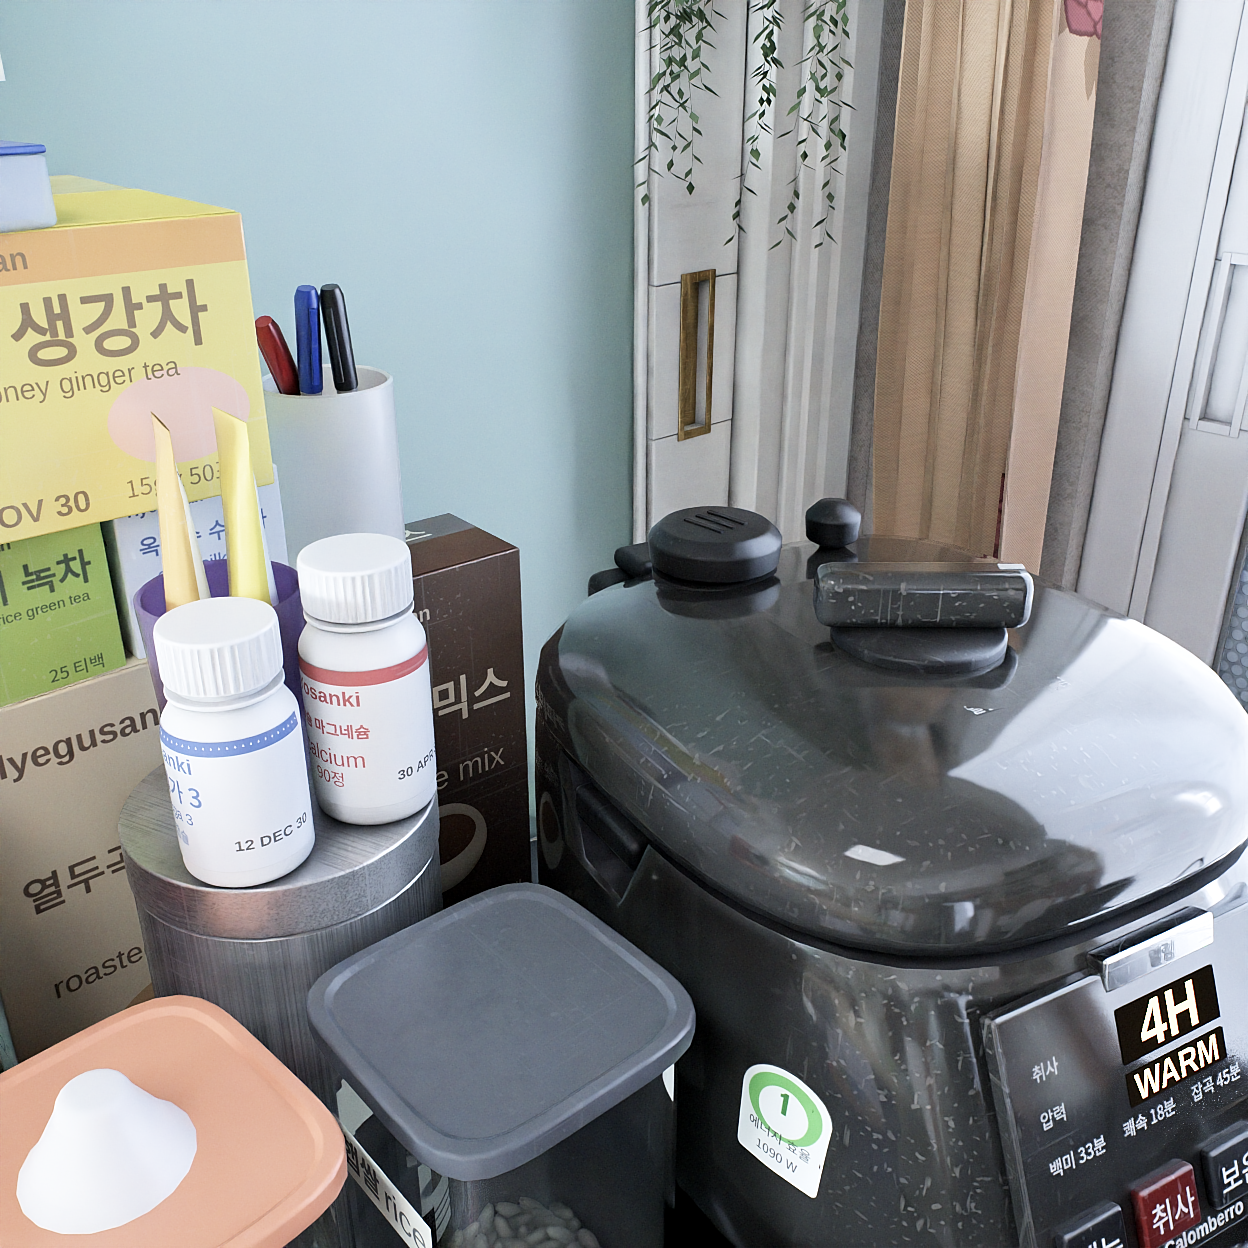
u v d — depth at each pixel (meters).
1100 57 0.831
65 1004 0.509
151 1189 0.339
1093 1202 0.424
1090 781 0.436
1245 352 0.856
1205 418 0.889
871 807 0.423
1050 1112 0.416
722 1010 0.463
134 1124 0.340
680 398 0.915
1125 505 0.933
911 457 0.929
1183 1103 0.444
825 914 0.421
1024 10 0.772
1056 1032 0.418
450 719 0.660
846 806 0.425
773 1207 0.467
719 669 0.500
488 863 0.713
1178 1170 0.438
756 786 0.441
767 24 0.837
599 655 0.532
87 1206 0.332
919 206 0.851
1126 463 0.923
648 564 0.635
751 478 0.969
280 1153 0.354
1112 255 0.863
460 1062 0.385
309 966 0.431
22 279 0.398
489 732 0.680
